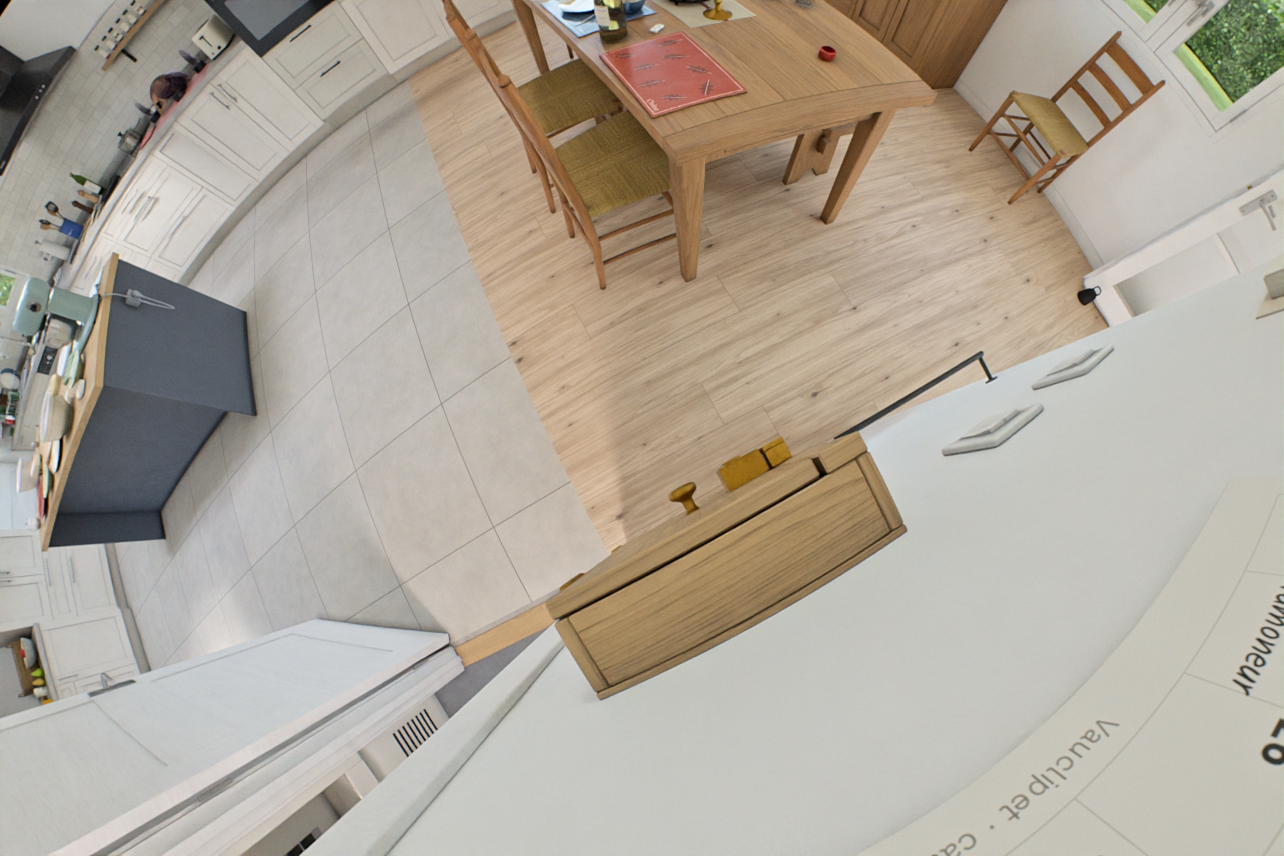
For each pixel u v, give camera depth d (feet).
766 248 4.698
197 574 4.611
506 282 4.714
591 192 3.222
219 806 1.054
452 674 4.230
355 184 4.859
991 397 1.478
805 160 4.285
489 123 4.855
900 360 4.628
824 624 0.592
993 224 4.708
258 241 4.872
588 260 4.712
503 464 4.621
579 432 4.626
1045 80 3.245
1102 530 0.329
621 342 4.663
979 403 1.524
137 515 4.025
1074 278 4.669
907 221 4.709
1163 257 2.981
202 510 4.659
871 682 0.389
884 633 0.468
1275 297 0.278
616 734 0.567
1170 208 2.730
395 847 0.393
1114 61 2.078
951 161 4.760
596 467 4.609
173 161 2.610
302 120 4.146
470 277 4.726
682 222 3.408
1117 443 0.449
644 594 0.746
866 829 0.214
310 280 4.787
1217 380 0.324
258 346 4.760
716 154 2.710
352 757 2.739
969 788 0.183
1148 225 3.235
